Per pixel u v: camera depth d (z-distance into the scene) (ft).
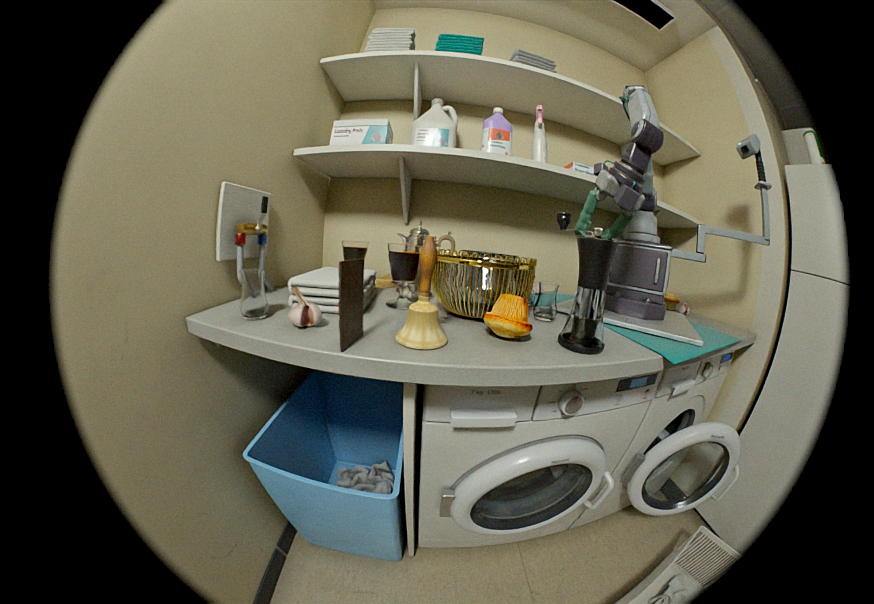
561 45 2.580
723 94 1.083
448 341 1.220
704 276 2.266
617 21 1.685
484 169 2.289
